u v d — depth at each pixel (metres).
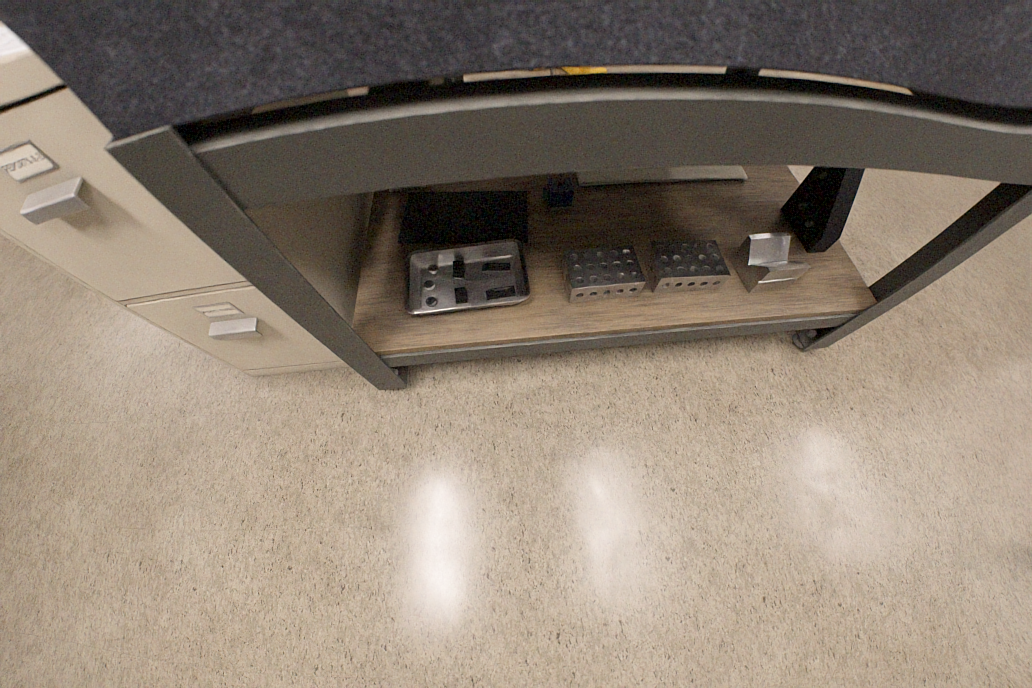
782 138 0.293
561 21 0.209
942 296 0.921
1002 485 0.664
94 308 1.029
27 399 0.883
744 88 0.266
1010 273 0.959
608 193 0.825
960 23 0.185
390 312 0.696
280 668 0.602
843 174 0.604
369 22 0.200
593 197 0.820
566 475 0.754
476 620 0.639
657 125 0.281
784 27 0.208
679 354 0.870
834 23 0.201
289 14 0.187
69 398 0.879
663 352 0.874
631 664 0.594
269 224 0.503
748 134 0.290
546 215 0.798
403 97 0.270
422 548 0.700
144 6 0.161
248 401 0.857
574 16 0.207
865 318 0.678
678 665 0.588
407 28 0.206
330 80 0.229
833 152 0.306
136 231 0.405
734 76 0.276
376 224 0.808
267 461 0.788
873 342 0.862
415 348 0.661
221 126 0.272
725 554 0.668
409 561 0.689
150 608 0.643
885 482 0.704
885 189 1.140
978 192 1.155
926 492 0.683
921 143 0.287
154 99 0.214
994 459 0.695
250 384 0.878
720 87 0.266
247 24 0.187
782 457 0.746
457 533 0.711
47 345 0.973
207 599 0.656
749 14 0.203
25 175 0.293
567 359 0.876
